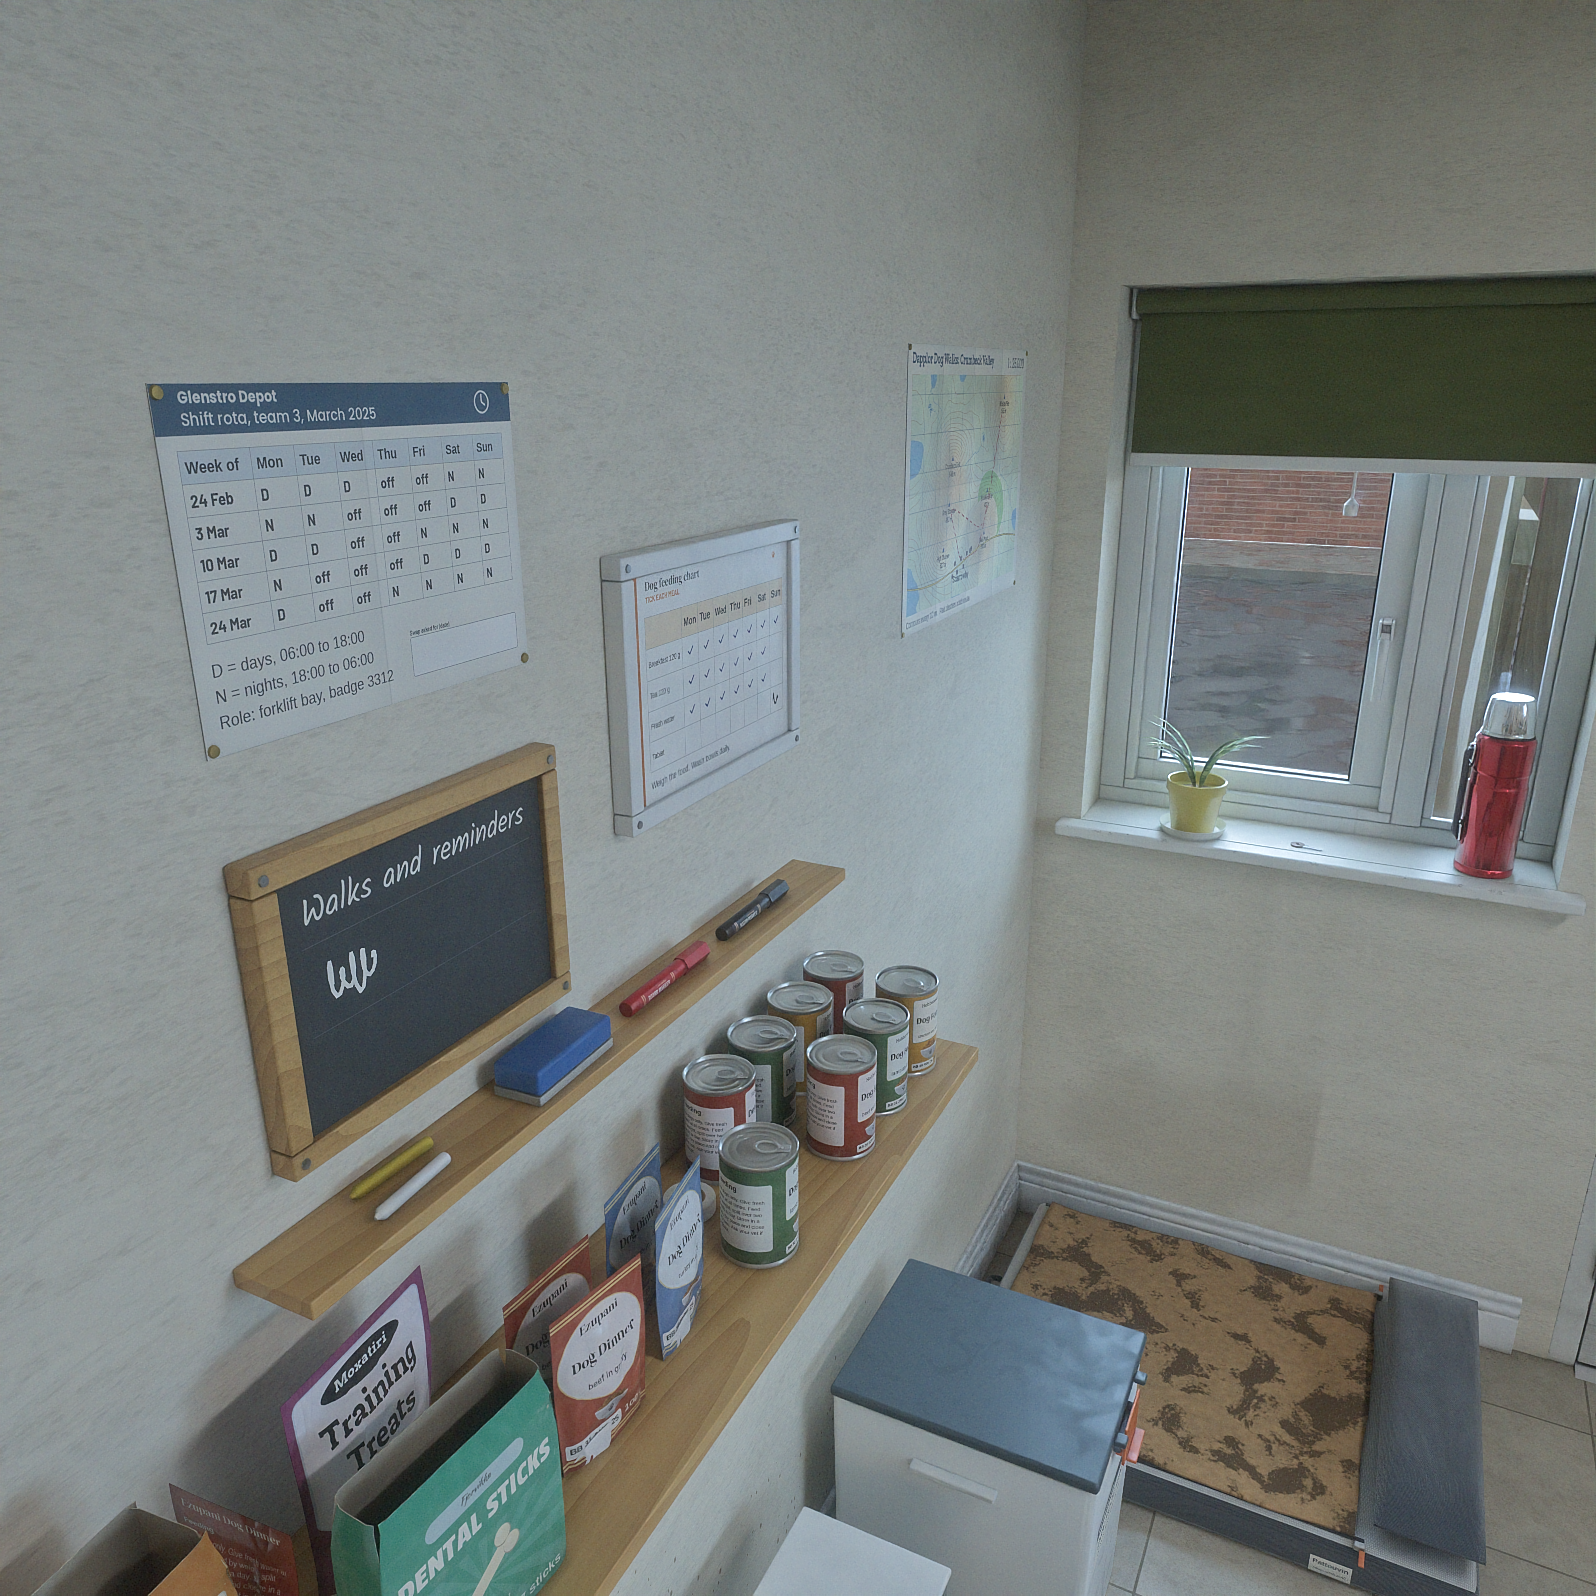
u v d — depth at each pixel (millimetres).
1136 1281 2421
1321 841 2326
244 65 682
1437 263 1925
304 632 772
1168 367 2235
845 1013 1382
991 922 2302
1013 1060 2609
